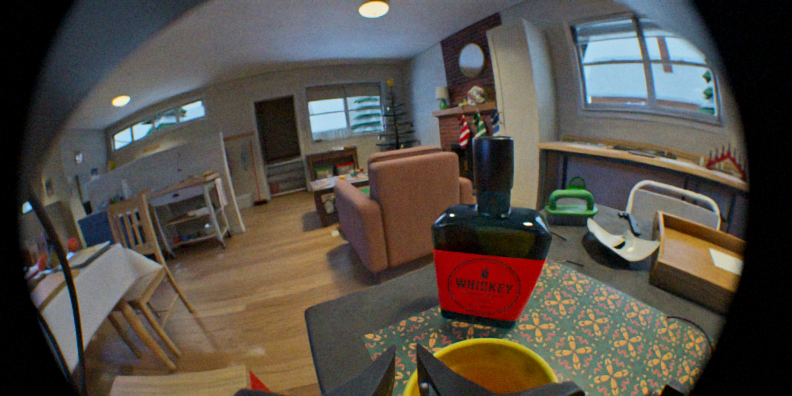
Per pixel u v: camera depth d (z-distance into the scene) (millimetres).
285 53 2867
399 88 4646
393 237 1277
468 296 227
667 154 659
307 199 3768
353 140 4515
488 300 215
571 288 237
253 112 3591
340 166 4169
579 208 409
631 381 60
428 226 1368
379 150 4797
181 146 1934
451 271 229
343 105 4352
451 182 1354
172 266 1635
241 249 2040
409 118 4850
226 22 1487
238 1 1234
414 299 305
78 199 1227
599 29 973
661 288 129
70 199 1005
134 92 1707
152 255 1854
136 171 1662
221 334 910
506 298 202
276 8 1592
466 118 2862
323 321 275
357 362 205
